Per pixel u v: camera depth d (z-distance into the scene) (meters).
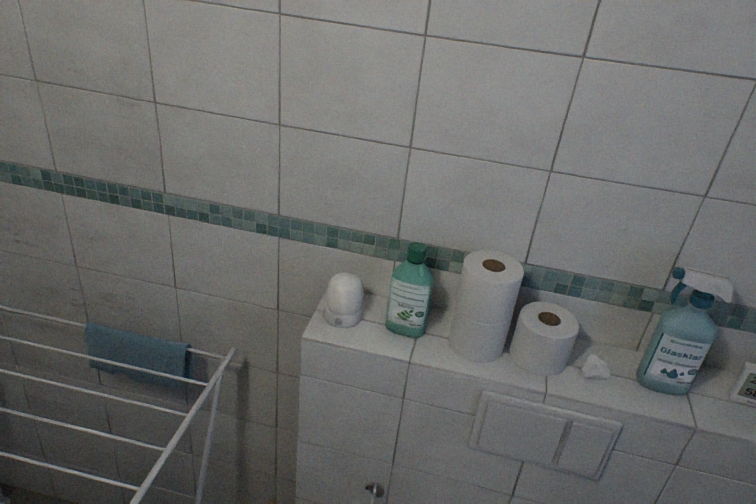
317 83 1.114
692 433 1.105
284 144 1.194
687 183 1.057
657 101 1.000
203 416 1.689
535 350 1.140
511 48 1.009
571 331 1.133
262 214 1.294
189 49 1.138
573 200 1.119
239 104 1.172
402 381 1.201
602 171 1.079
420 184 1.172
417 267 1.148
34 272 1.543
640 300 1.194
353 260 1.301
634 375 1.191
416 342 1.215
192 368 1.468
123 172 1.319
